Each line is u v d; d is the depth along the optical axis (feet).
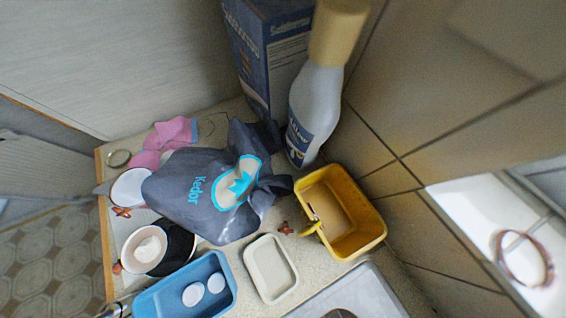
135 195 0.708
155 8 0.744
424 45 0.396
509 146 0.345
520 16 0.256
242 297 0.845
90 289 3.297
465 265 0.561
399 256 0.891
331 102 0.535
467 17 0.303
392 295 0.841
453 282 0.640
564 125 0.278
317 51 0.422
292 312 0.813
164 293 0.840
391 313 0.816
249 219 0.990
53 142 2.459
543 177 0.533
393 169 0.655
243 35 0.694
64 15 0.646
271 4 0.546
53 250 3.578
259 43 0.594
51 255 3.539
